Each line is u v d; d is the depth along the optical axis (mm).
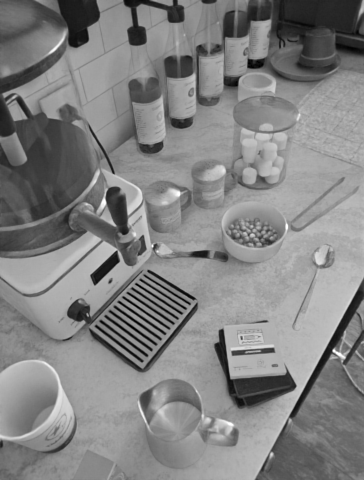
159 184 738
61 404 462
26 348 633
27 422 534
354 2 1108
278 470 1292
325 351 951
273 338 564
